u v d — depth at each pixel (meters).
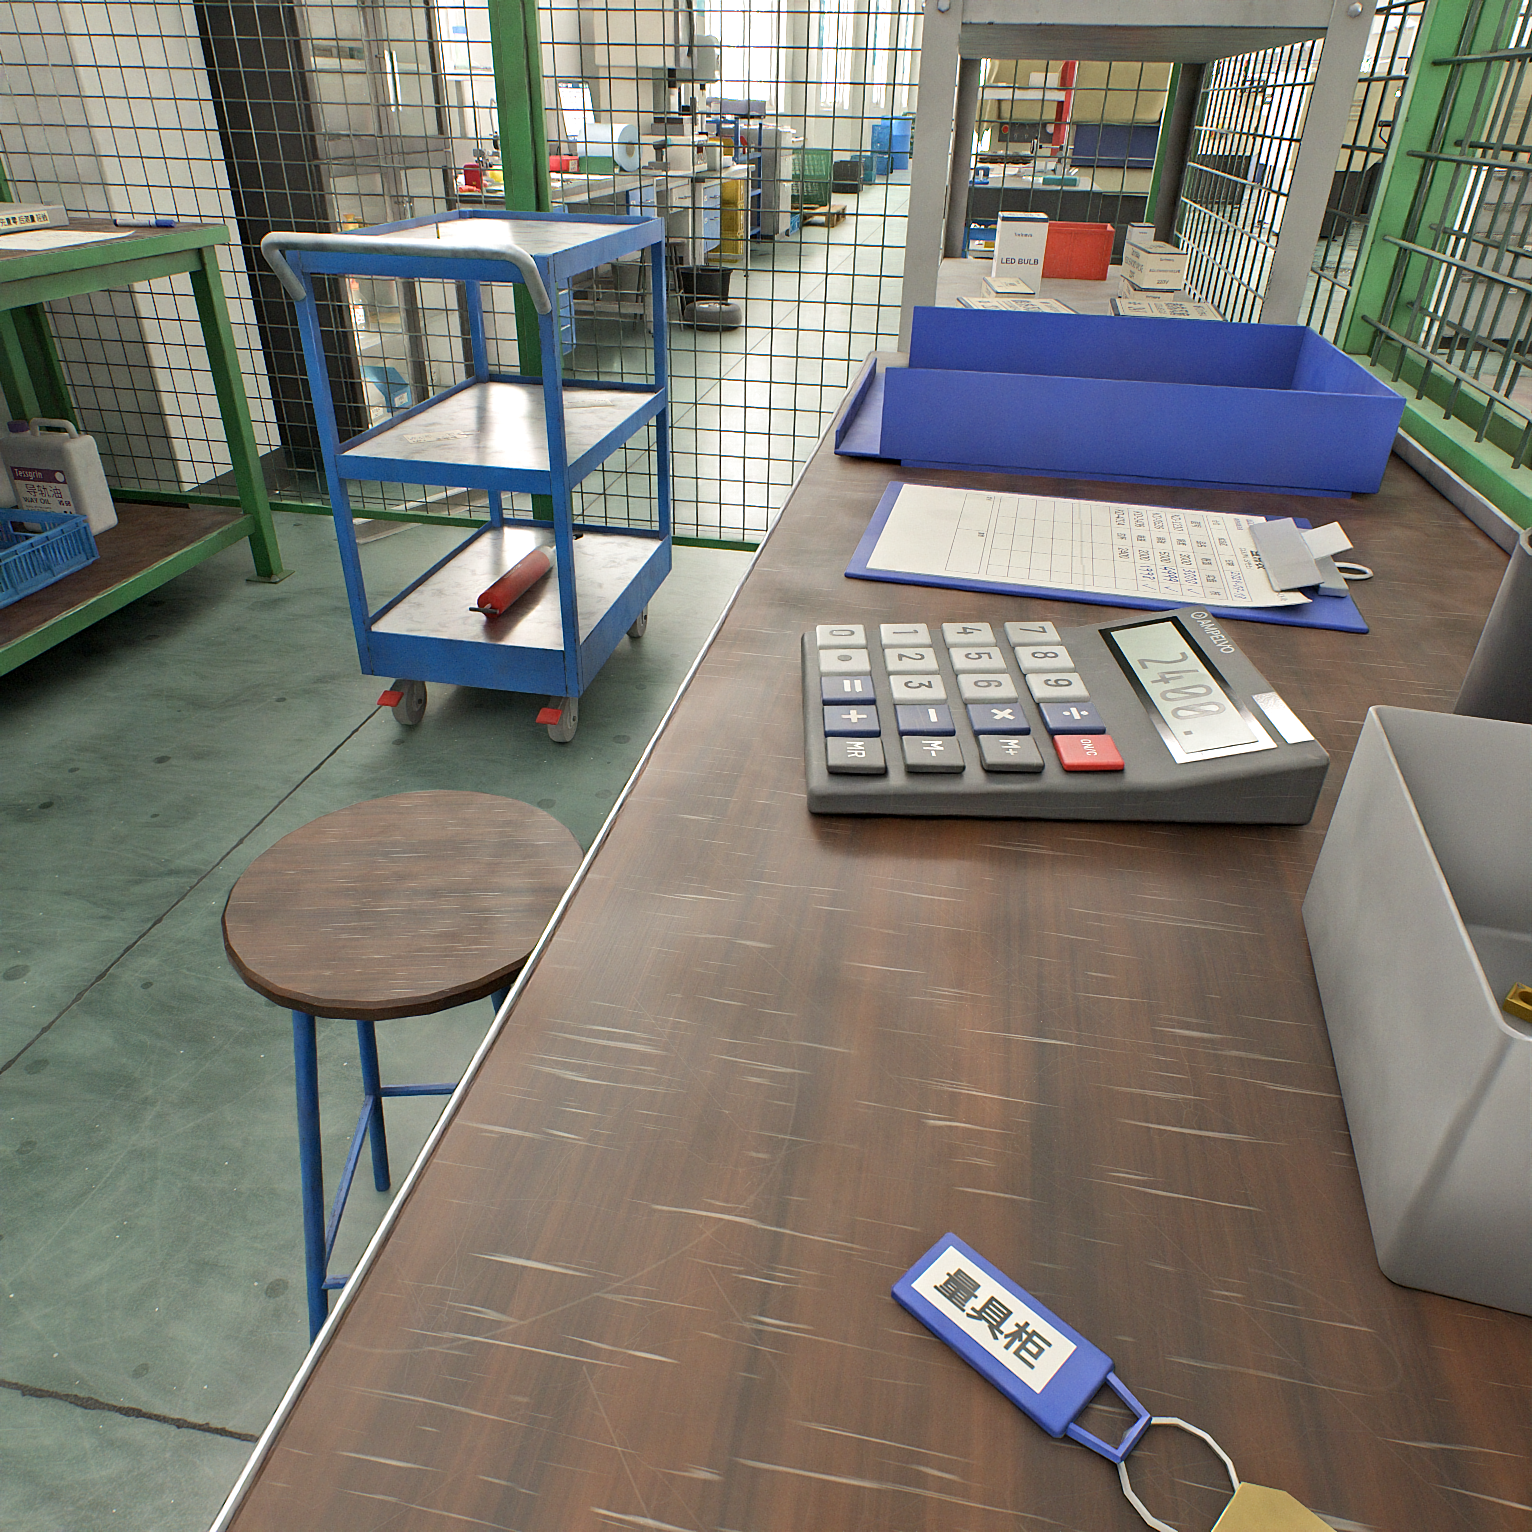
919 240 1.151
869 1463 0.197
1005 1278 0.225
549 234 2.158
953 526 0.621
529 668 2.124
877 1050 0.282
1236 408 0.680
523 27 2.319
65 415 2.980
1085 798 0.365
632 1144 0.256
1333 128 1.040
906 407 0.716
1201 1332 0.219
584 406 2.385
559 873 0.960
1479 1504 0.193
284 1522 0.187
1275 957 0.317
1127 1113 0.266
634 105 6.477
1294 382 0.888
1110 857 0.357
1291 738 0.368
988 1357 0.211
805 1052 0.281
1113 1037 0.288
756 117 9.066
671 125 6.511
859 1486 0.194
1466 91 0.872
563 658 2.099
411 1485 0.192
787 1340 0.216
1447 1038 0.215
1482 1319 0.223
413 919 0.902
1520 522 0.612
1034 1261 0.232
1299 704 0.452
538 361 2.658
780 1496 0.192
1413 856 0.249
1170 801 0.365
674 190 6.175
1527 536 0.335
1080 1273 0.230
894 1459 0.197
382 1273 0.226
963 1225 0.239
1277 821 0.369
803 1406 0.205
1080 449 0.709
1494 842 0.309
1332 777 0.403
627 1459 0.197
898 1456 0.198
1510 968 0.309
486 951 0.871
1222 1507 0.192
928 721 0.392
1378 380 0.704
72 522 2.462
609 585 2.420
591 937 0.318
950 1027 0.290
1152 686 0.414
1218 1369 0.213
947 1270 0.226
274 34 3.071
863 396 0.866
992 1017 0.293
